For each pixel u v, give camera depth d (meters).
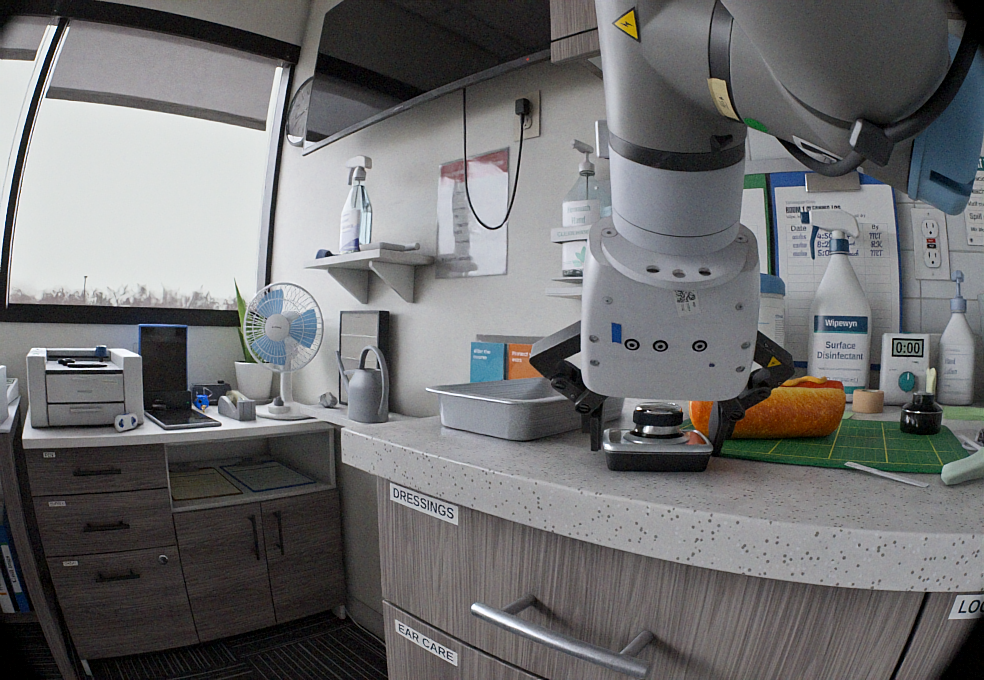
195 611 1.136
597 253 0.251
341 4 1.455
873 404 0.495
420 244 1.334
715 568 0.234
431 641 0.423
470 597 0.392
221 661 1.150
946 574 0.145
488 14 1.021
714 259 0.226
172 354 1.438
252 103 1.820
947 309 0.557
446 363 1.266
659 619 0.285
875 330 0.633
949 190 0.097
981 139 0.079
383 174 1.448
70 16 1.078
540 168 1.091
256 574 1.305
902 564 0.165
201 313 1.681
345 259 1.262
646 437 0.337
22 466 1.062
